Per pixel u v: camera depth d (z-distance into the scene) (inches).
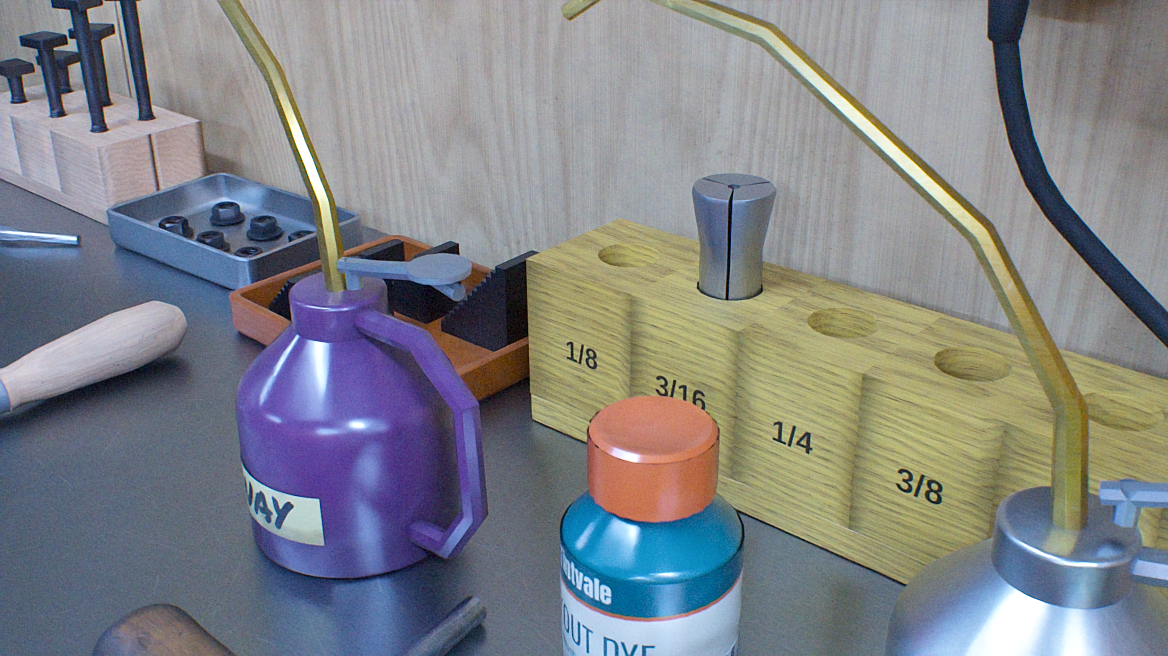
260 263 25.87
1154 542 14.62
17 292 26.34
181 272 27.25
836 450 17.27
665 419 14.21
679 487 13.60
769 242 22.16
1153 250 17.77
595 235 21.06
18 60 32.21
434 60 26.36
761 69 21.09
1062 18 17.54
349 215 28.14
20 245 28.72
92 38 30.99
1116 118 17.50
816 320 18.38
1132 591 11.99
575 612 14.40
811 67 11.58
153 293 26.25
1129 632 11.74
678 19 21.88
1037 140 18.35
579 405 20.48
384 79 27.63
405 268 15.52
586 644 14.41
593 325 19.64
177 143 30.43
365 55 27.79
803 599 16.99
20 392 21.37
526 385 22.51
